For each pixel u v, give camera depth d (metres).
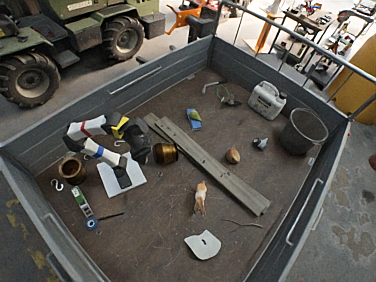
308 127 1.425
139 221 1.022
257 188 1.222
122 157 1.039
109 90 1.143
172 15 3.675
